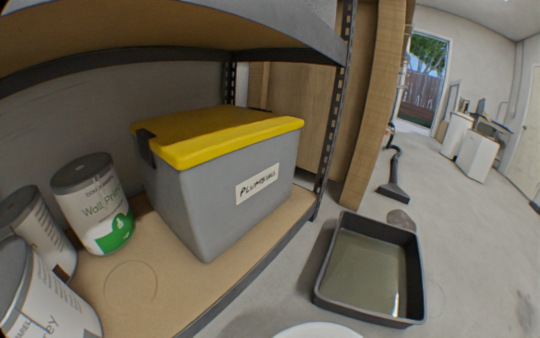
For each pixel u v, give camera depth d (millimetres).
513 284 223
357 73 532
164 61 430
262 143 350
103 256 267
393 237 518
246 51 556
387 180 955
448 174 1180
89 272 218
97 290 196
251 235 419
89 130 314
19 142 130
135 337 157
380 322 280
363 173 614
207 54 518
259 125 367
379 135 536
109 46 238
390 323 267
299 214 503
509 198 882
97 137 341
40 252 119
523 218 580
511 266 299
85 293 176
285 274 431
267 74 721
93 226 237
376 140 548
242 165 322
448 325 233
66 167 230
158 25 206
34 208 126
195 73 540
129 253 300
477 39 1433
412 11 425
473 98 1981
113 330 148
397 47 395
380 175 1003
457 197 841
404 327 256
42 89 156
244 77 736
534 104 736
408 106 4582
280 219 479
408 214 681
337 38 296
